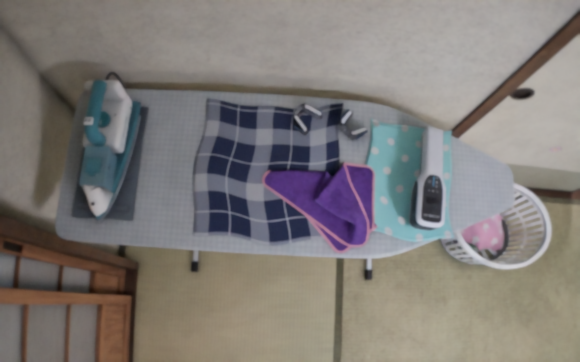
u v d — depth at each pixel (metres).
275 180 0.872
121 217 0.833
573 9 0.588
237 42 0.794
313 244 0.859
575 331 1.669
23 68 0.800
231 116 0.907
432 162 0.858
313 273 1.640
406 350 1.597
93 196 0.771
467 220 0.899
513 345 1.633
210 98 0.914
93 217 0.828
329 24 0.727
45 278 0.941
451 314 1.645
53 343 0.910
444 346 1.612
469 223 0.899
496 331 1.642
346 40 0.774
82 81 0.934
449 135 0.942
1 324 0.684
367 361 1.576
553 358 1.632
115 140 0.794
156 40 0.781
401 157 0.919
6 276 0.758
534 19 0.638
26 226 0.740
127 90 0.903
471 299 1.667
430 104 1.014
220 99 0.915
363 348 1.587
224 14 0.705
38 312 0.843
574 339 1.660
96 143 0.763
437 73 0.866
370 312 1.622
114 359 1.349
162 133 0.886
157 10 0.686
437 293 1.661
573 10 0.590
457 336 1.625
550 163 1.459
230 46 0.808
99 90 0.743
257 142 0.898
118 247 1.591
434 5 0.647
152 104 0.900
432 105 1.019
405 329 1.617
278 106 0.922
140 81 0.947
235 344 1.551
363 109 0.939
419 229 0.872
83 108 0.884
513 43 0.720
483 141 1.307
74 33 0.737
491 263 1.431
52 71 0.877
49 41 0.755
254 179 0.879
